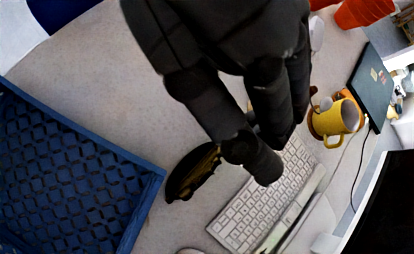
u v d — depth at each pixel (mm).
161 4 51
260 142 80
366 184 1804
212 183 408
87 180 325
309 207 464
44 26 353
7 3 931
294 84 81
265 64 59
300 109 93
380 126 607
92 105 353
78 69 351
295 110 94
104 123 357
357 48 663
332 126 449
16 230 258
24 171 285
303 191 455
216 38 54
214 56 60
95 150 345
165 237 362
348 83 583
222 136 73
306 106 98
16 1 964
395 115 1977
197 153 401
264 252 402
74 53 351
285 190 450
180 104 410
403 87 1868
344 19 596
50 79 329
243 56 56
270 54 56
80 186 319
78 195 315
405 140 2058
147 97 390
